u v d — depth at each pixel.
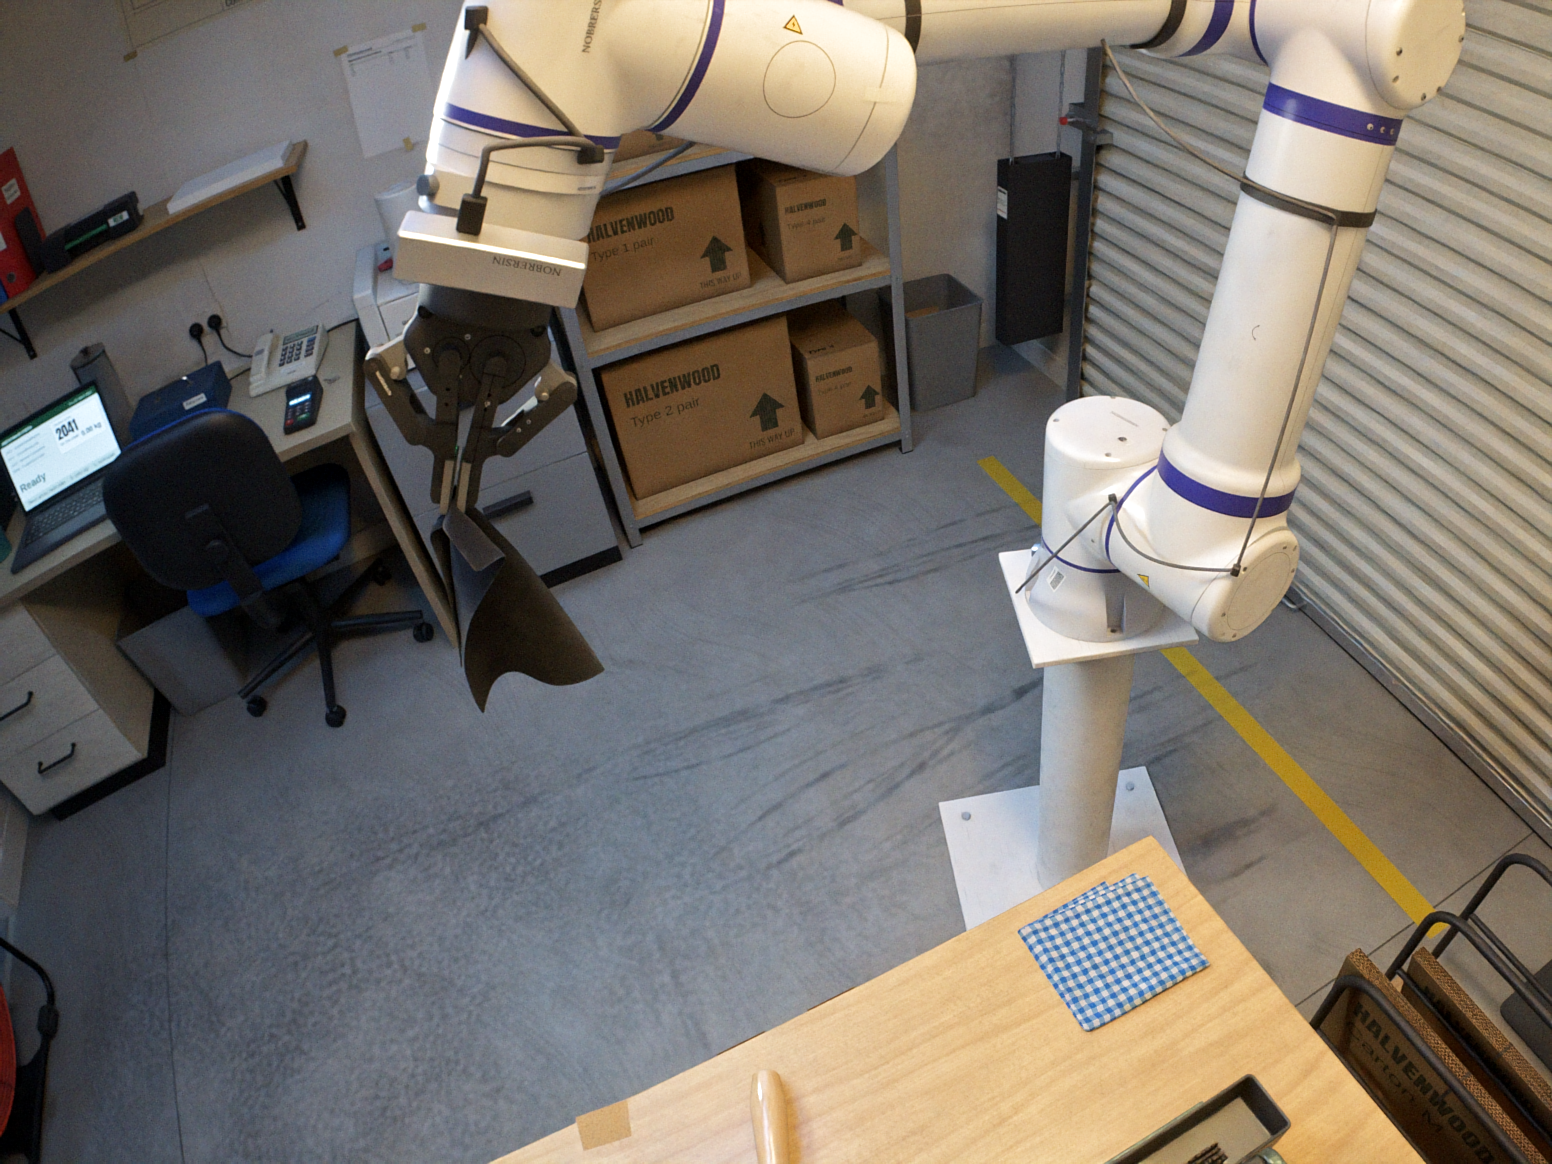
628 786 2.016
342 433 1.687
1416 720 2.295
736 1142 0.724
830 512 2.681
